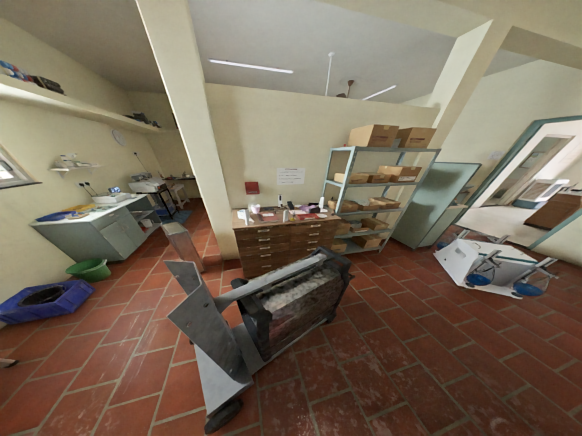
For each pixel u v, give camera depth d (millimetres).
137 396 888
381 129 1202
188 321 429
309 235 1482
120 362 1031
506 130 2389
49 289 1393
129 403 862
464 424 810
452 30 1279
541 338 1203
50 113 1798
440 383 956
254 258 1497
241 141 1301
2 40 1494
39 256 1504
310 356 1075
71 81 2112
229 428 788
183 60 938
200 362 953
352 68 2324
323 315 1133
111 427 786
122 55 2090
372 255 2182
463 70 1353
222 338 643
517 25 1230
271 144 1368
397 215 2316
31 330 1208
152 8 808
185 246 1540
